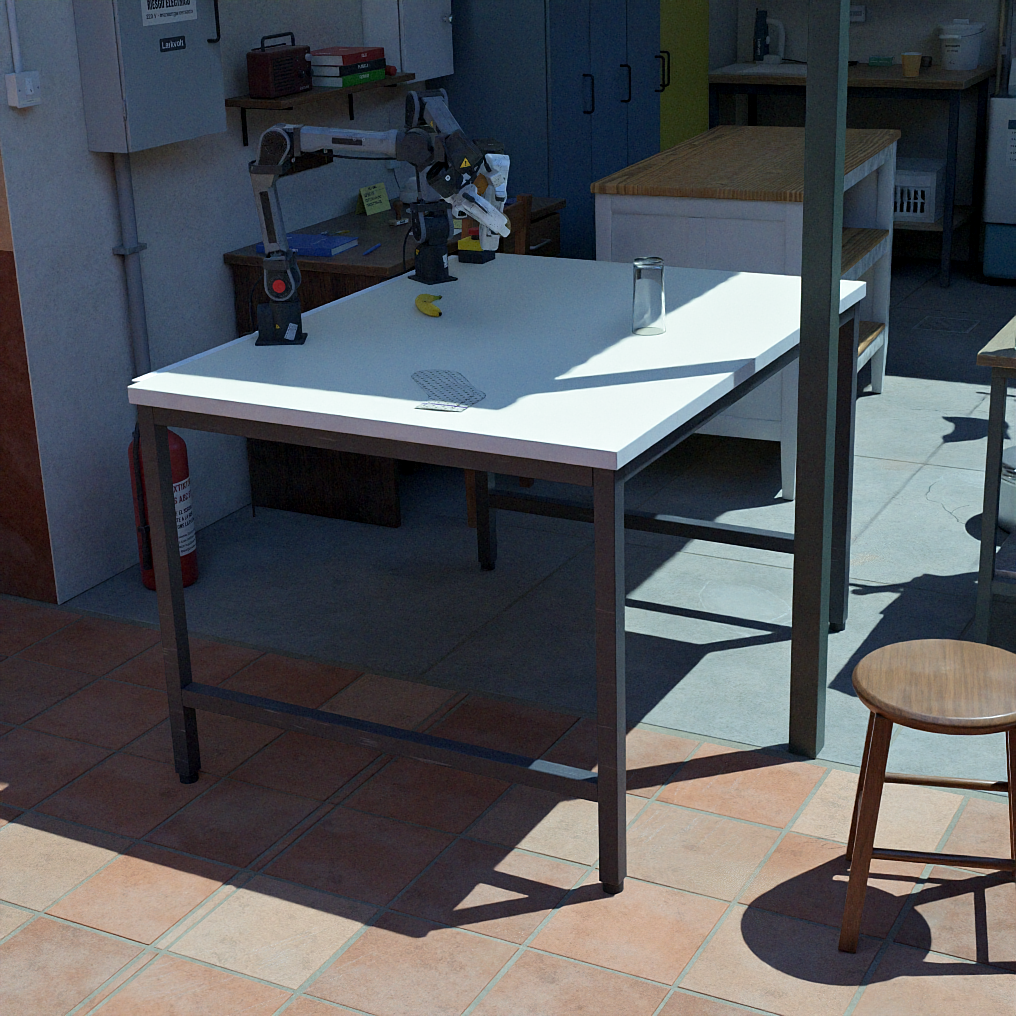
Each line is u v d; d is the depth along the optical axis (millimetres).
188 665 3557
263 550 4880
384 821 3458
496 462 3011
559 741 3759
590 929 3084
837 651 4138
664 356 3434
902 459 5450
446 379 3309
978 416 5845
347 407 3170
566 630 4301
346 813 3492
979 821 3389
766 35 8101
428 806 3509
